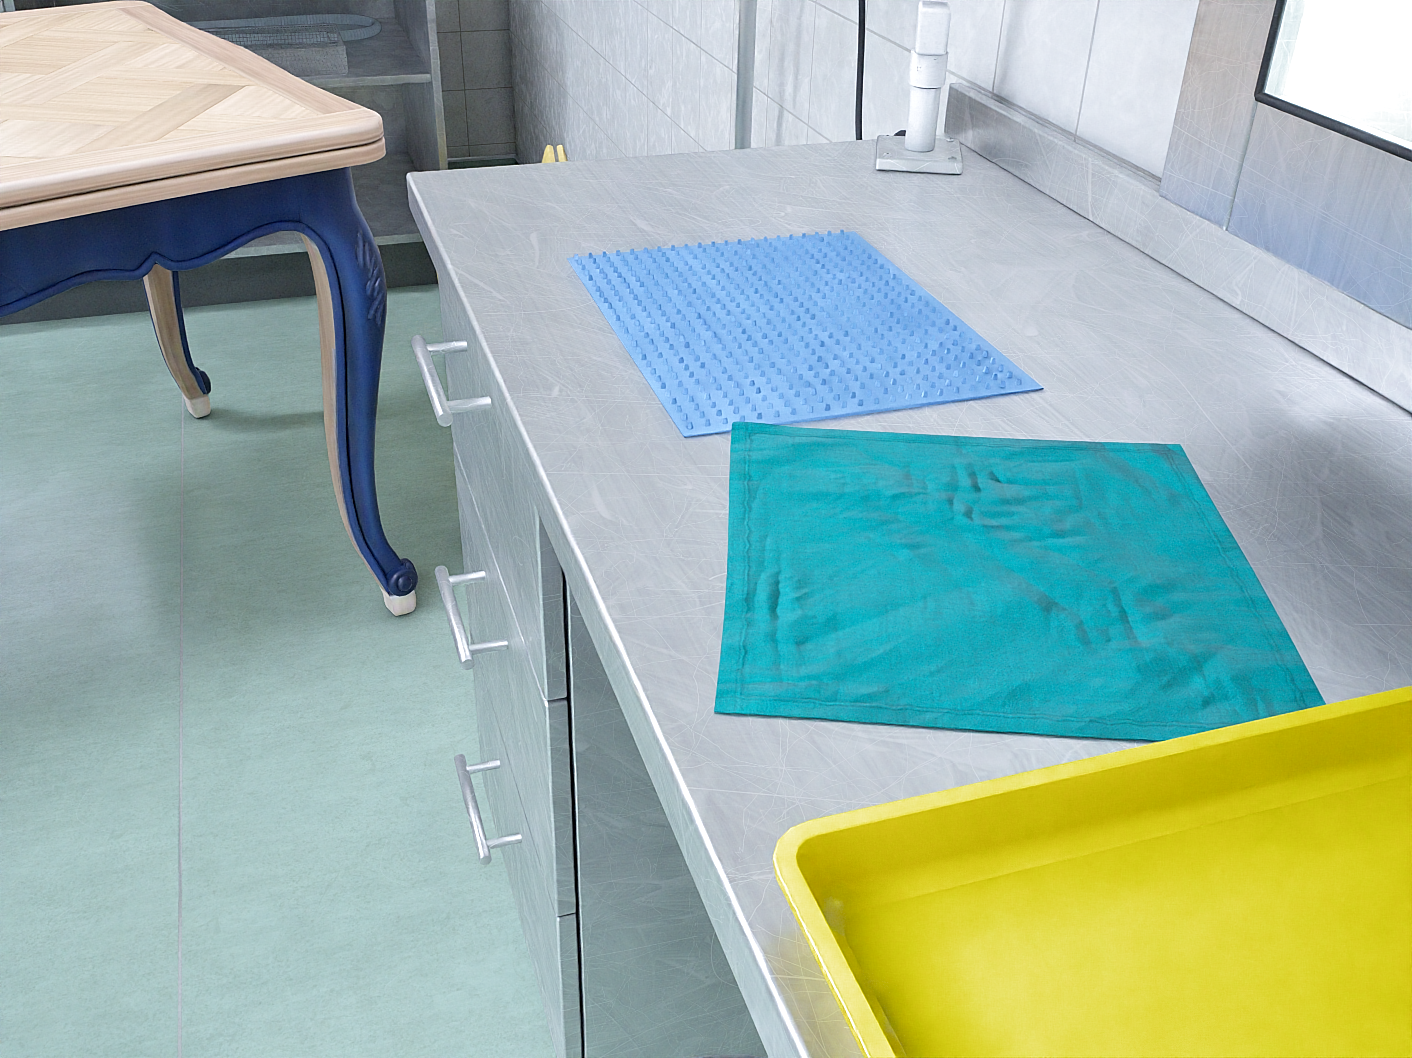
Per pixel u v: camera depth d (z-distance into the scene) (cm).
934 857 48.9
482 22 351.2
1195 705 58.0
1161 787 51.4
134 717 184.4
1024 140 120.0
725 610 63.2
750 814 51.9
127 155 151.0
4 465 242.2
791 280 98.2
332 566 217.1
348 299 175.5
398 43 315.4
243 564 217.0
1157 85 104.7
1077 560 67.6
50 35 200.3
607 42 260.7
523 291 96.4
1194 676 59.8
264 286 308.2
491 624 125.5
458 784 174.7
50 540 221.6
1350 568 67.9
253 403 265.4
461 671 194.8
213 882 159.5
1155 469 75.9
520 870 133.4
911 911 47.6
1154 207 103.8
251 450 249.2
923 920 47.3
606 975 117.6
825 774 53.9
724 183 118.8
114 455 246.3
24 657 195.1
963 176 122.2
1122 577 66.4
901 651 60.8
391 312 305.5
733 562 66.7
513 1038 142.1
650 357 87.0
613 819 107.9
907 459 76.2
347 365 181.5
